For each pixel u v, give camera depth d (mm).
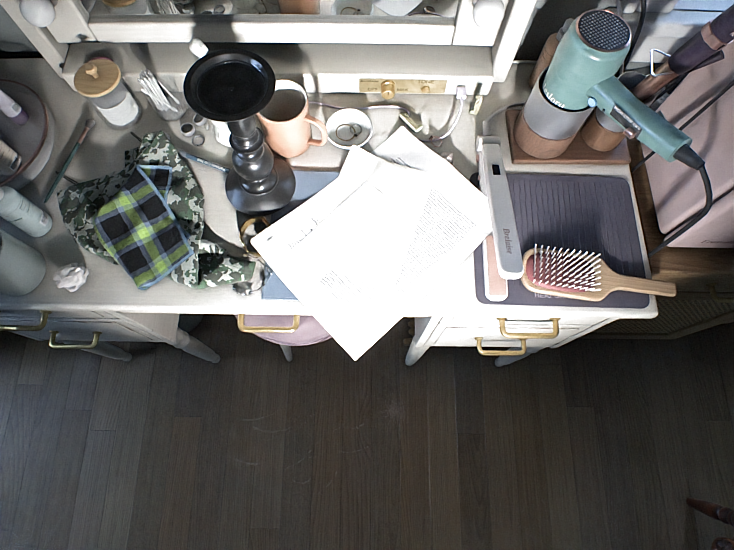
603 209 749
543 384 1407
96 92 712
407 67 788
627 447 1348
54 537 1261
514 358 1246
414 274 710
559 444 1350
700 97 671
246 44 802
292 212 735
